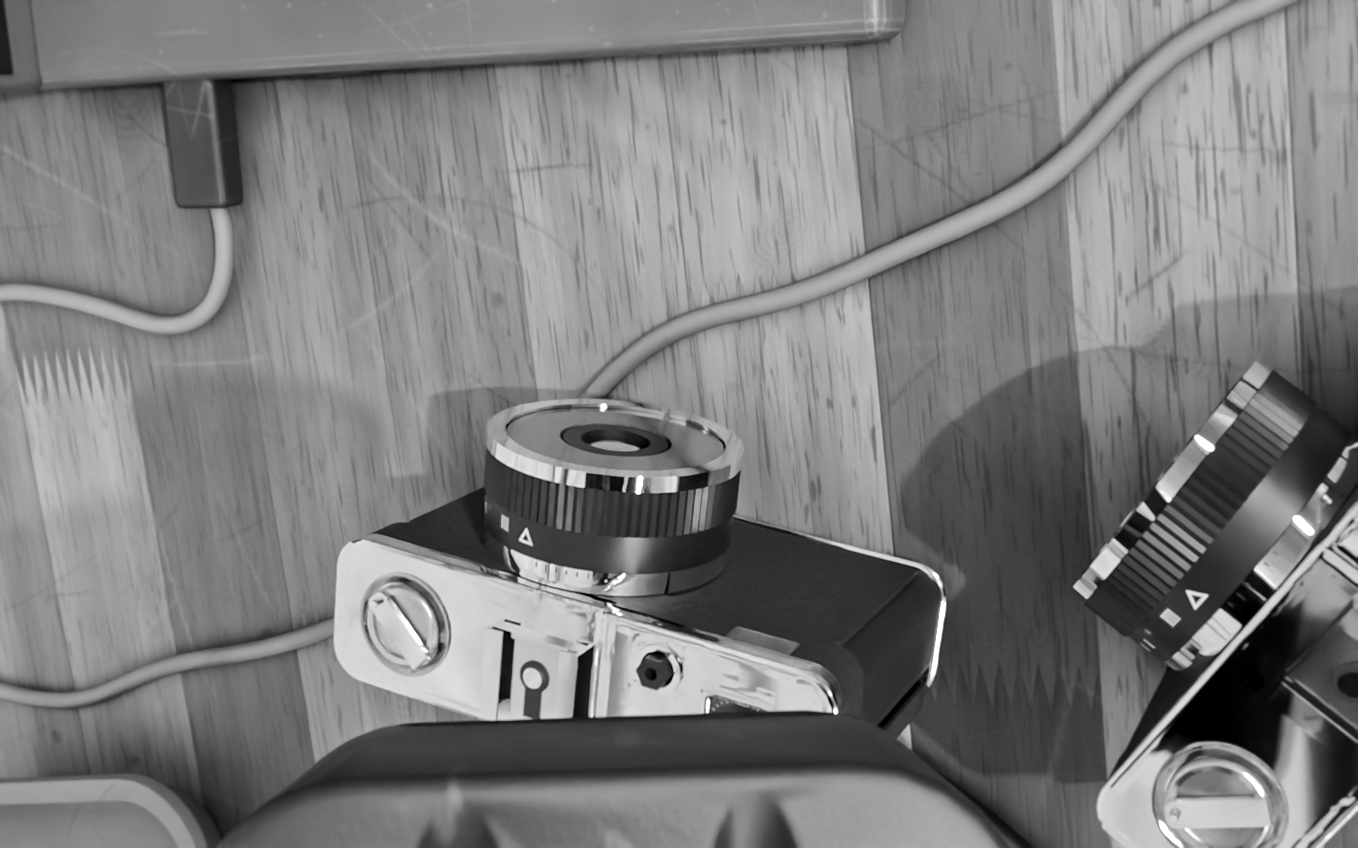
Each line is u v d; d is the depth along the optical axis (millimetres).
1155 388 319
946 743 354
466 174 377
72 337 442
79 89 423
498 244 378
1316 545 251
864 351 344
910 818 89
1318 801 256
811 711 113
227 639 440
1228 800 259
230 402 423
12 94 433
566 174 366
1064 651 338
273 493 423
